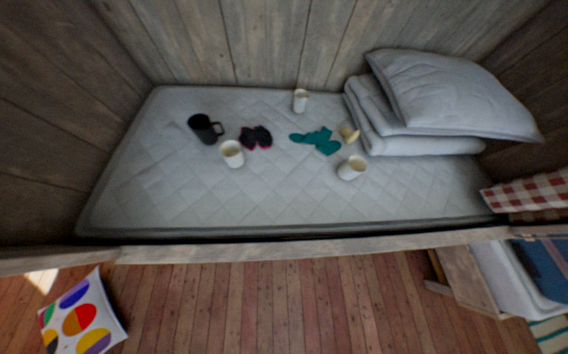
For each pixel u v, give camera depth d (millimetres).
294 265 1033
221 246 351
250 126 631
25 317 760
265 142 568
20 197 318
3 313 753
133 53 608
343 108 744
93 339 676
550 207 350
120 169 493
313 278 1004
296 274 1008
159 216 434
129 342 772
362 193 526
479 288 707
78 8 415
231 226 440
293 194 503
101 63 498
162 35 558
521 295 577
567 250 501
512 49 547
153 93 686
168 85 724
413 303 970
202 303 891
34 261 190
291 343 836
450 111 395
